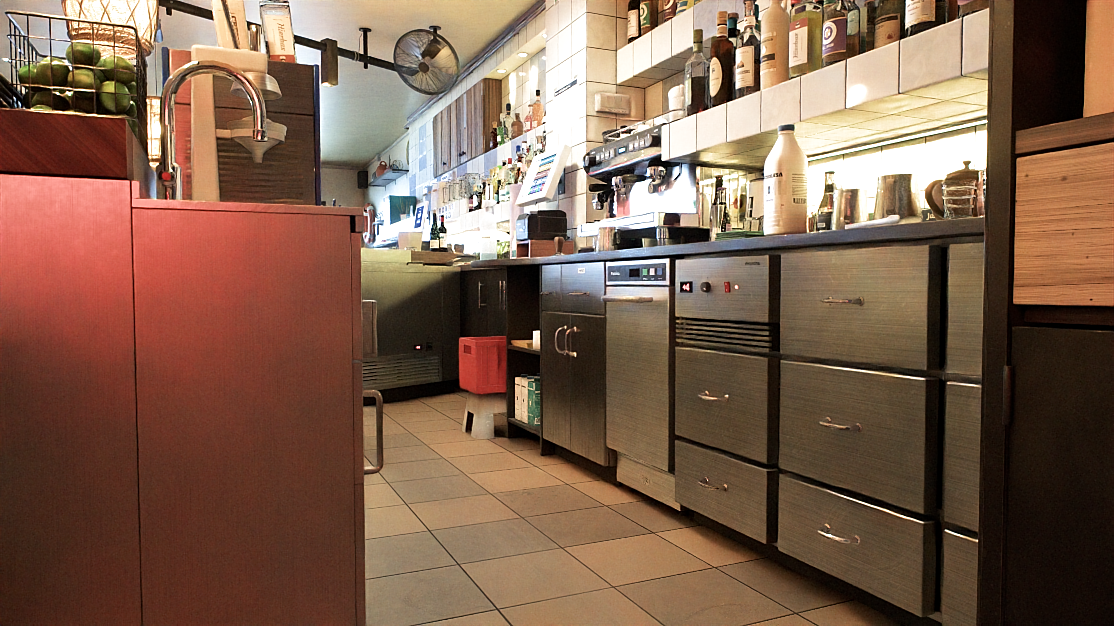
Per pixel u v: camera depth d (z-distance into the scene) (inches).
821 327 68.37
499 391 144.32
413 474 116.43
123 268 44.34
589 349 111.29
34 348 42.65
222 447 46.93
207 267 46.20
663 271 92.17
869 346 63.36
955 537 56.27
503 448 134.94
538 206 164.88
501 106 235.28
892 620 65.33
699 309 85.65
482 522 92.70
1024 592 29.34
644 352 96.76
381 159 406.86
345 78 261.71
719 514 82.94
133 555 45.10
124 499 44.79
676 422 90.41
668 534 88.06
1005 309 29.67
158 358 45.27
